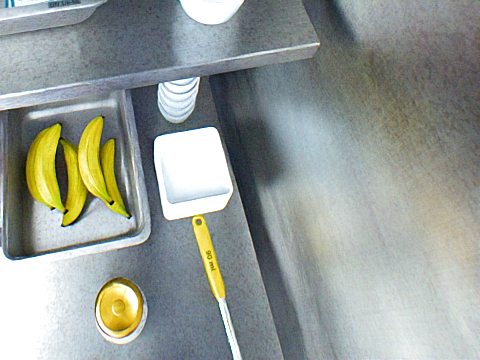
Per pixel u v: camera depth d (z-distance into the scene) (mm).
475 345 338
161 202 865
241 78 855
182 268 839
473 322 337
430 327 389
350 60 457
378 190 440
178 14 493
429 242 374
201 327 788
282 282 782
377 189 441
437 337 381
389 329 456
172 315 798
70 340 780
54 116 1006
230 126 993
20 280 831
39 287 825
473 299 333
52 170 879
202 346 773
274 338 778
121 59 463
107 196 855
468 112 313
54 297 816
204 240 852
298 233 672
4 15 417
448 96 330
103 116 945
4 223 796
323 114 535
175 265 841
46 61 463
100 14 494
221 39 475
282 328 820
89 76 453
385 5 388
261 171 812
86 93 467
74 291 820
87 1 424
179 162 844
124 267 841
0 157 858
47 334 785
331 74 501
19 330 789
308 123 581
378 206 444
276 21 487
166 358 765
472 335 340
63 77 453
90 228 878
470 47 303
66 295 817
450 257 352
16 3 492
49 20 462
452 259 350
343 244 531
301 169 626
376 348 487
